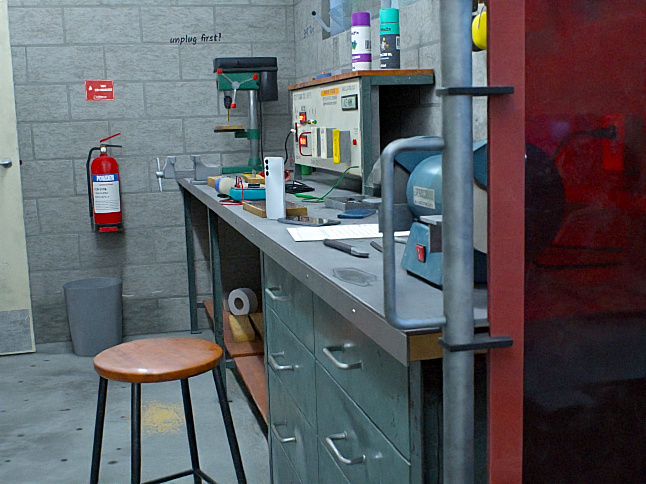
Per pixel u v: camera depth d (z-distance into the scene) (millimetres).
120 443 3017
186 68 4449
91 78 4334
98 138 4384
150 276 4555
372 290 1255
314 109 3213
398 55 2675
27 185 4327
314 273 1461
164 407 3390
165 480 2174
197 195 3421
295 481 1922
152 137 4455
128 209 4475
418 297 1196
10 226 4152
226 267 4655
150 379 1823
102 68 4341
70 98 4321
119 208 4330
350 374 1385
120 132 4306
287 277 1850
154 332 4605
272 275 2030
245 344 3622
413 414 1091
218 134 4541
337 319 1444
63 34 4270
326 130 2907
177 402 3449
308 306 1662
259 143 4605
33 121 4292
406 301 1173
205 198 3128
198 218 4577
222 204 2644
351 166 2769
